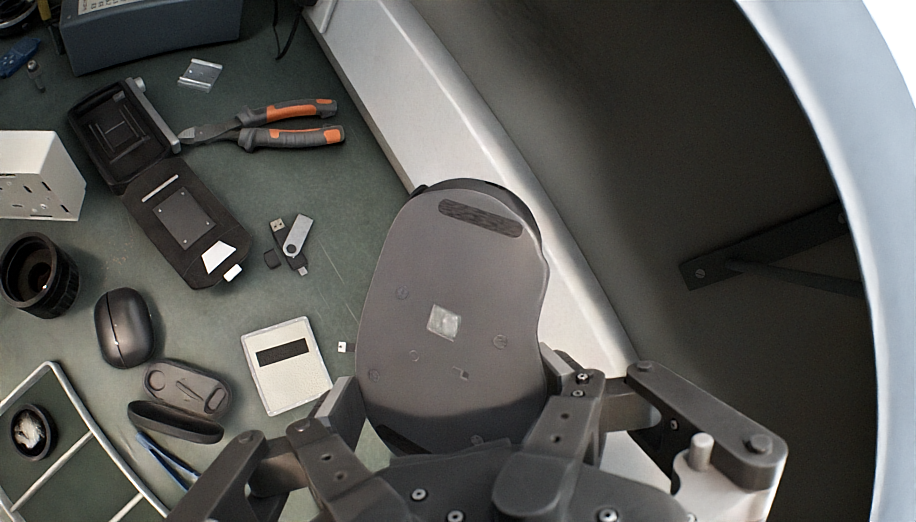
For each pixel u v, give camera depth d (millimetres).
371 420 135
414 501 57
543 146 277
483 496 57
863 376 145
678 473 56
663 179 221
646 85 200
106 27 182
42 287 141
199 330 238
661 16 170
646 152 221
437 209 125
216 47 322
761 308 200
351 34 305
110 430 161
